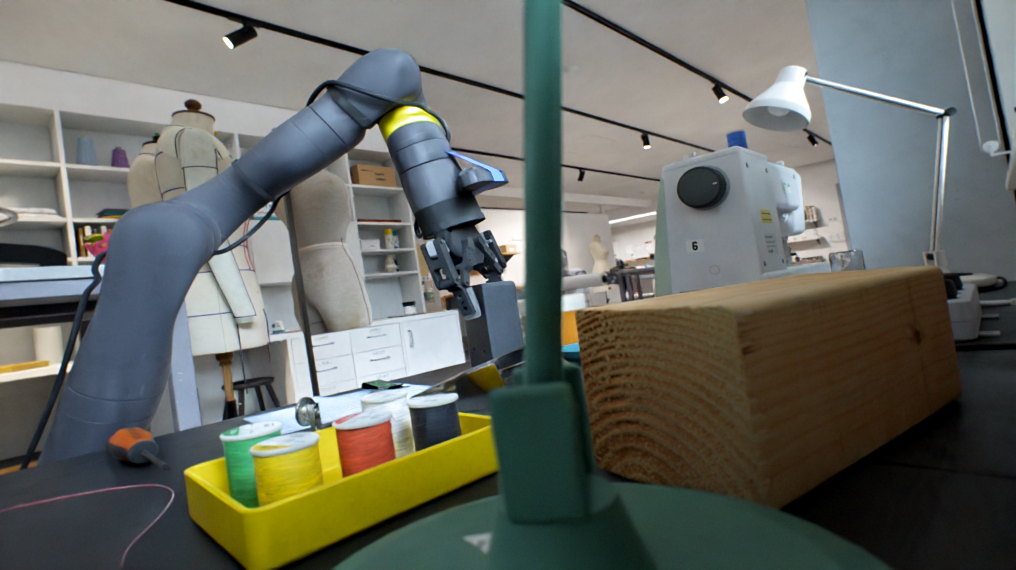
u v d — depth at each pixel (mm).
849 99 1896
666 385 210
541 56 113
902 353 254
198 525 244
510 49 3282
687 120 5316
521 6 2795
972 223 1692
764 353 188
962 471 205
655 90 4332
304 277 1863
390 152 590
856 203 1906
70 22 2455
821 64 1949
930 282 283
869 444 226
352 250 3978
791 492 189
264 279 3472
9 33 2485
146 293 523
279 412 510
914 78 1765
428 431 266
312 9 2585
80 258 2806
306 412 369
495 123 4694
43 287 872
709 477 197
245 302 1301
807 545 124
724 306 185
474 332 597
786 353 196
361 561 143
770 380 188
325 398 536
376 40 2966
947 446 230
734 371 184
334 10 2618
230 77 3190
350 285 1861
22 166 2729
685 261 757
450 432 268
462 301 562
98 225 2980
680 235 759
